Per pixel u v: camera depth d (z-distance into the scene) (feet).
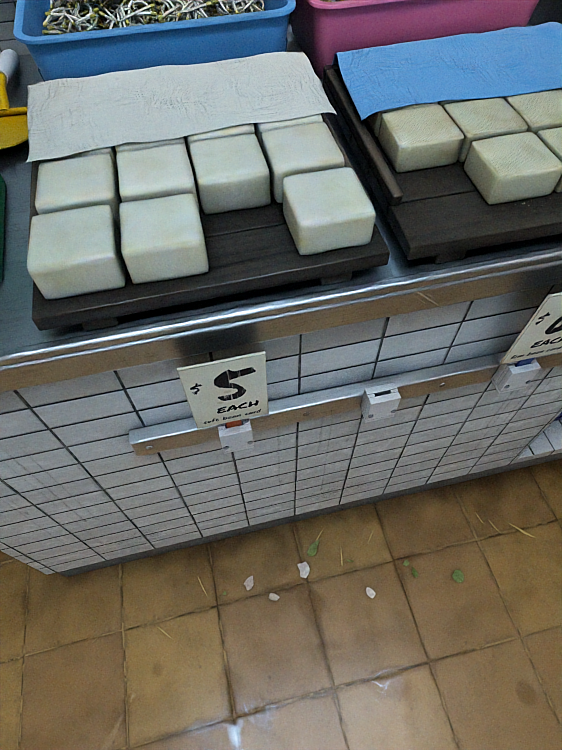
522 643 3.338
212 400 1.717
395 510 3.843
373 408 2.040
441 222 1.601
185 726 3.115
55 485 2.280
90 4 2.175
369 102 1.802
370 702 3.168
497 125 1.705
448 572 3.589
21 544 2.769
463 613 3.441
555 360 2.251
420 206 1.646
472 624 3.403
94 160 1.581
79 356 1.486
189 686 3.230
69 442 2.000
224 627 3.414
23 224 1.794
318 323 1.622
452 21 2.192
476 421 2.829
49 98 1.786
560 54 1.959
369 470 3.094
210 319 1.490
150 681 3.249
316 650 3.330
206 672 3.271
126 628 3.421
